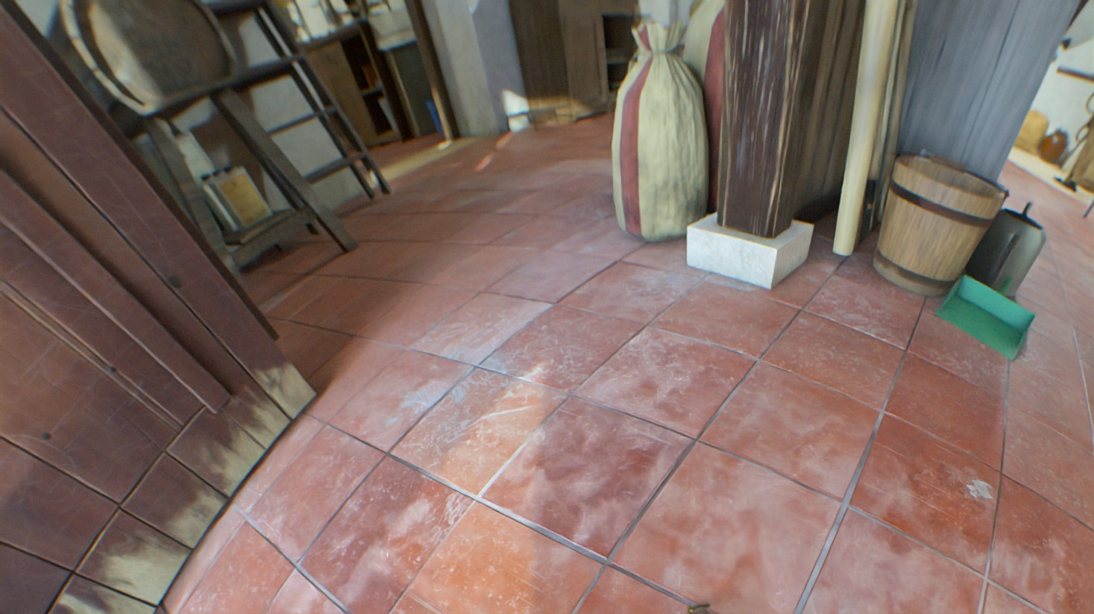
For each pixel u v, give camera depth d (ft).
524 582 1.711
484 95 4.731
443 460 1.941
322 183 3.631
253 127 1.616
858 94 1.728
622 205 2.633
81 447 0.888
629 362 2.263
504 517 1.823
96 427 0.923
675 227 2.807
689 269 2.764
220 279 1.176
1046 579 1.885
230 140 2.304
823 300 2.686
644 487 1.917
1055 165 11.432
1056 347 2.881
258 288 3.005
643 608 1.697
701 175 2.505
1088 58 7.503
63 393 0.751
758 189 2.136
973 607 1.791
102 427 0.948
